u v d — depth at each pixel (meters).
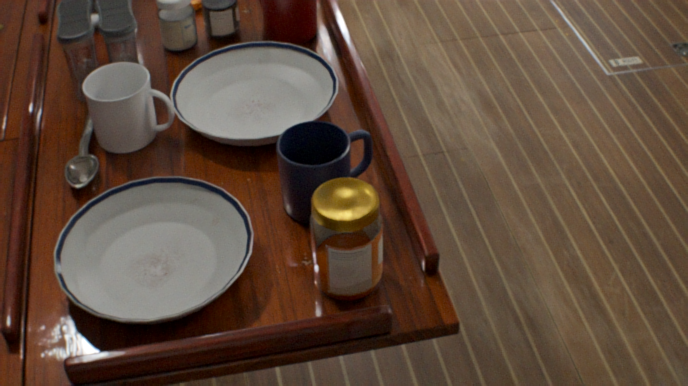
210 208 1.011
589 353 1.772
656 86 2.460
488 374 1.743
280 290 0.938
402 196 1.002
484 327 1.833
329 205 0.863
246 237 0.958
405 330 0.894
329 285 0.907
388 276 0.950
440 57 2.580
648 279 1.916
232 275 0.931
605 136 2.293
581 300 1.879
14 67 1.278
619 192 2.131
